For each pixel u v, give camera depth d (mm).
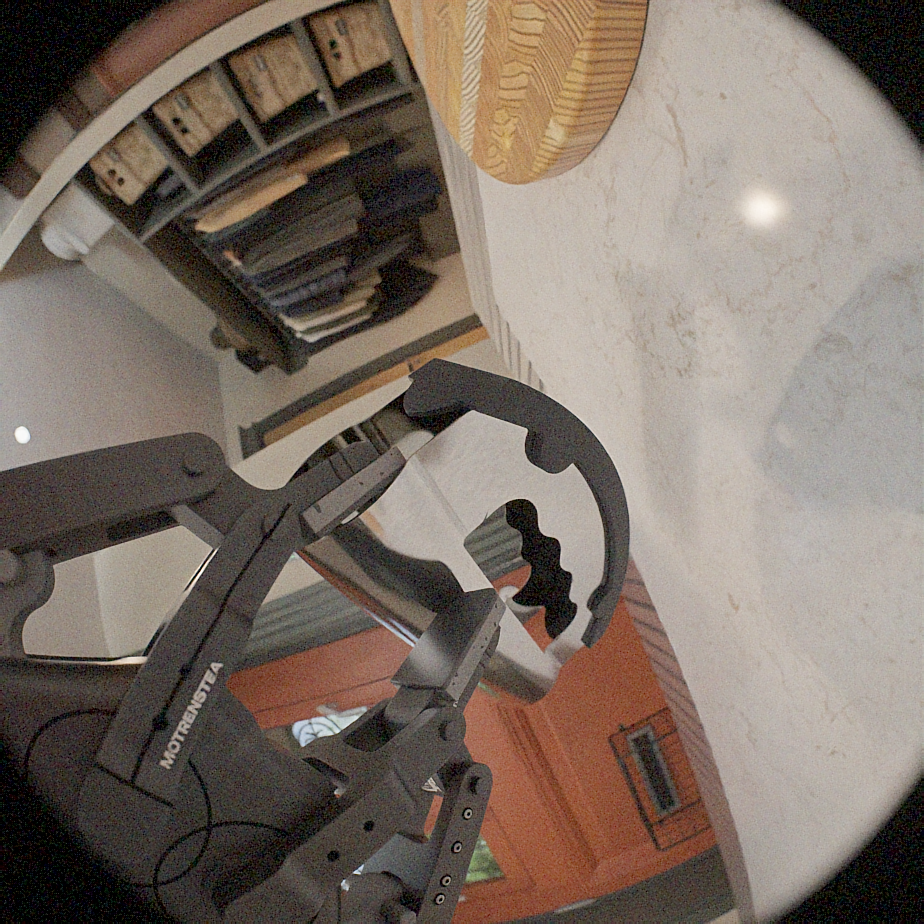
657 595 366
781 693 165
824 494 108
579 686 831
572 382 366
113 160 795
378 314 2634
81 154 623
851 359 77
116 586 900
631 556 450
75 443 1208
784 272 89
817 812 117
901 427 65
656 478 267
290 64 891
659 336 185
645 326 194
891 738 69
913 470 64
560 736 799
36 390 1005
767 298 102
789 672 154
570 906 604
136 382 1770
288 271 1933
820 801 116
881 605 84
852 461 90
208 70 776
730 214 98
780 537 143
